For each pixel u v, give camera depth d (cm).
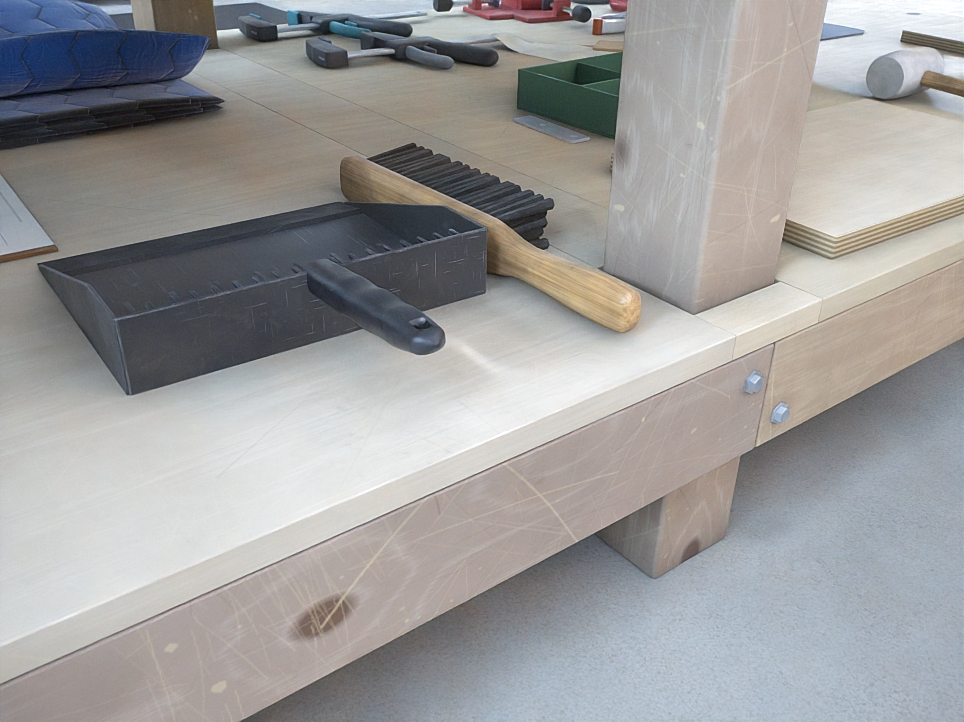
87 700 39.1
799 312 62.7
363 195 75.9
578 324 59.8
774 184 61.4
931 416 95.7
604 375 54.2
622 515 59.3
